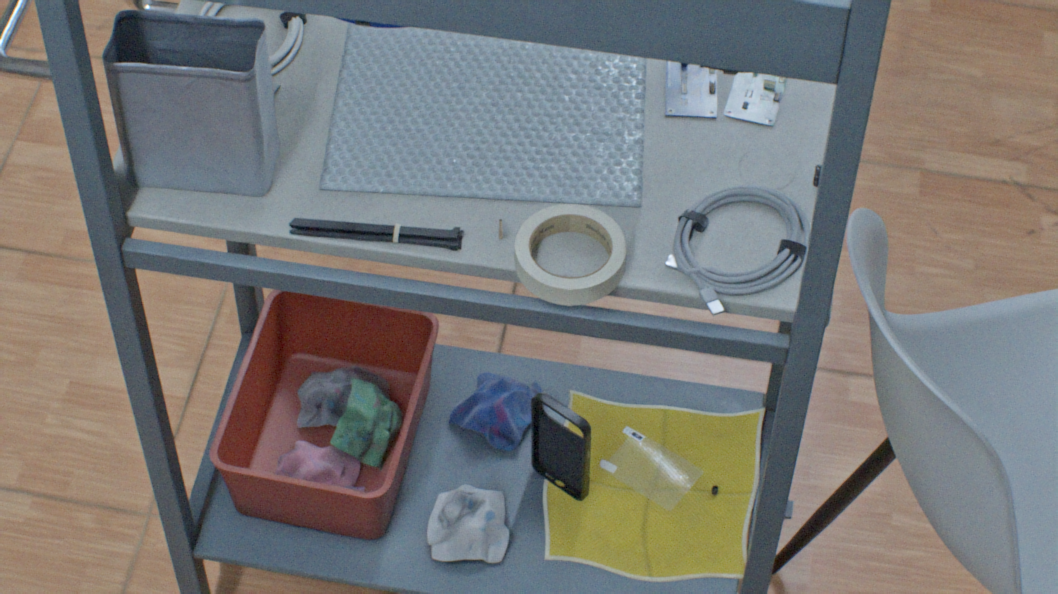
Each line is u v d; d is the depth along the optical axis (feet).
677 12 5.023
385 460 7.882
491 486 7.846
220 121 5.988
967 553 6.343
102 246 6.187
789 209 6.193
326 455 7.747
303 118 6.454
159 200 6.234
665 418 8.053
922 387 5.808
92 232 6.140
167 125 6.024
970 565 6.400
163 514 7.428
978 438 5.793
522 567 7.622
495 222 6.195
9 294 9.390
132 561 8.504
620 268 6.004
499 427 7.895
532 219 6.101
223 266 6.179
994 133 10.117
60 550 8.528
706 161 6.362
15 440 8.877
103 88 10.228
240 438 7.724
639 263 6.103
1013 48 10.503
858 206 9.798
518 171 6.323
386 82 6.539
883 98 10.254
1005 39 10.544
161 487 7.274
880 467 7.630
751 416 8.059
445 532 7.589
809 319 5.861
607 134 6.427
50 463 8.805
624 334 6.093
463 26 5.193
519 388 8.010
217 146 6.078
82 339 9.233
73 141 5.811
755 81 6.571
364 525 7.570
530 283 5.999
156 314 9.330
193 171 6.181
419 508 7.779
